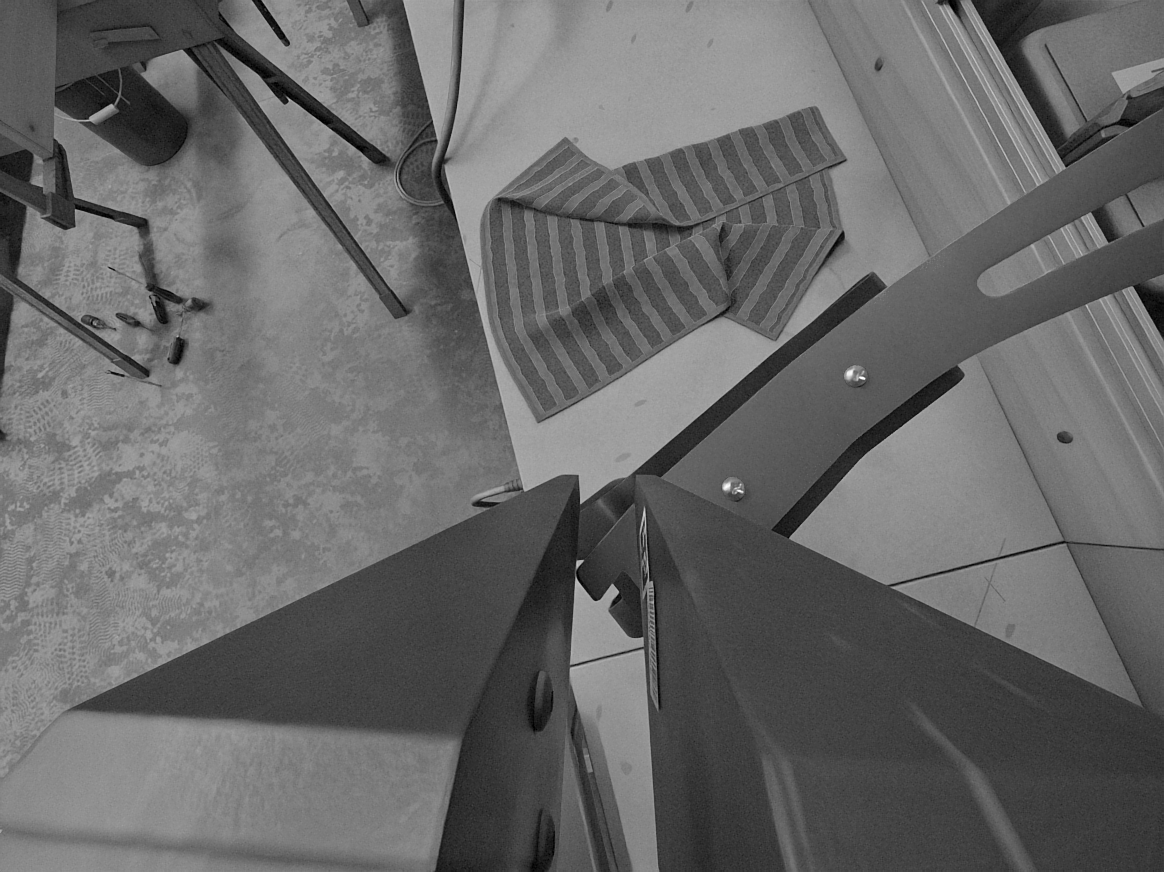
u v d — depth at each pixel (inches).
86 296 57.79
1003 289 10.29
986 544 10.72
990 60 9.92
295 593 48.06
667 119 13.62
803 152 12.82
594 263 12.99
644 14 14.35
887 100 11.94
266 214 56.85
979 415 11.22
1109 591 9.85
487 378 49.80
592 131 13.83
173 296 54.74
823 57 13.39
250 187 57.85
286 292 54.57
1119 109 8.83
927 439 11.26
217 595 48.99
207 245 57.05
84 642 49.78
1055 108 10.22
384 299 49.81
